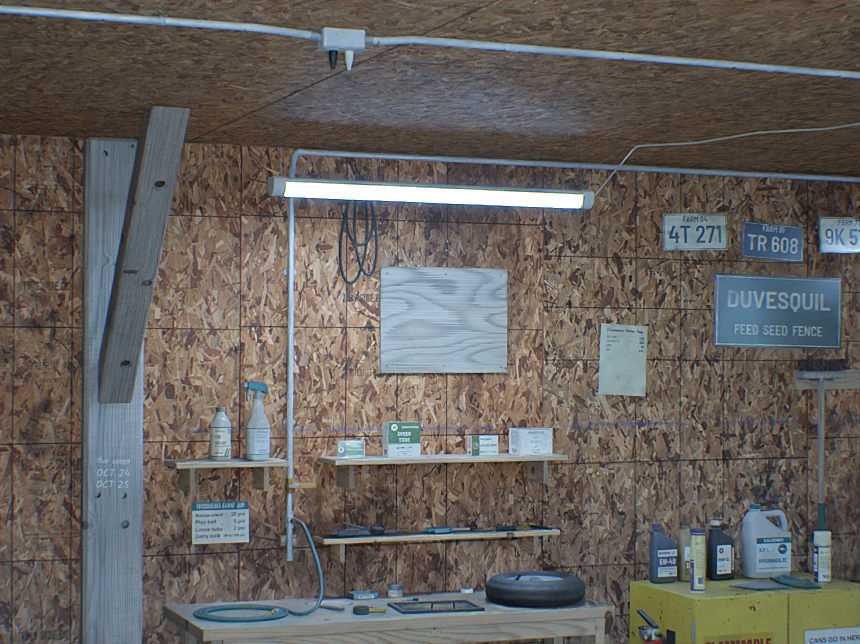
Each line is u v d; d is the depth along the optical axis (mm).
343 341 6411
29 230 5985
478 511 6605
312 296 6368
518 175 6689
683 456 6944
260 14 3816
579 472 6768
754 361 7075
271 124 5695
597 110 5326
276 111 5382
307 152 6276
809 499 7167
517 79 4723
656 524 6624
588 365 6789
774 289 7114
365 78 4717
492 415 6633
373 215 6415
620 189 6854
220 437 6081
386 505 6465
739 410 7045
